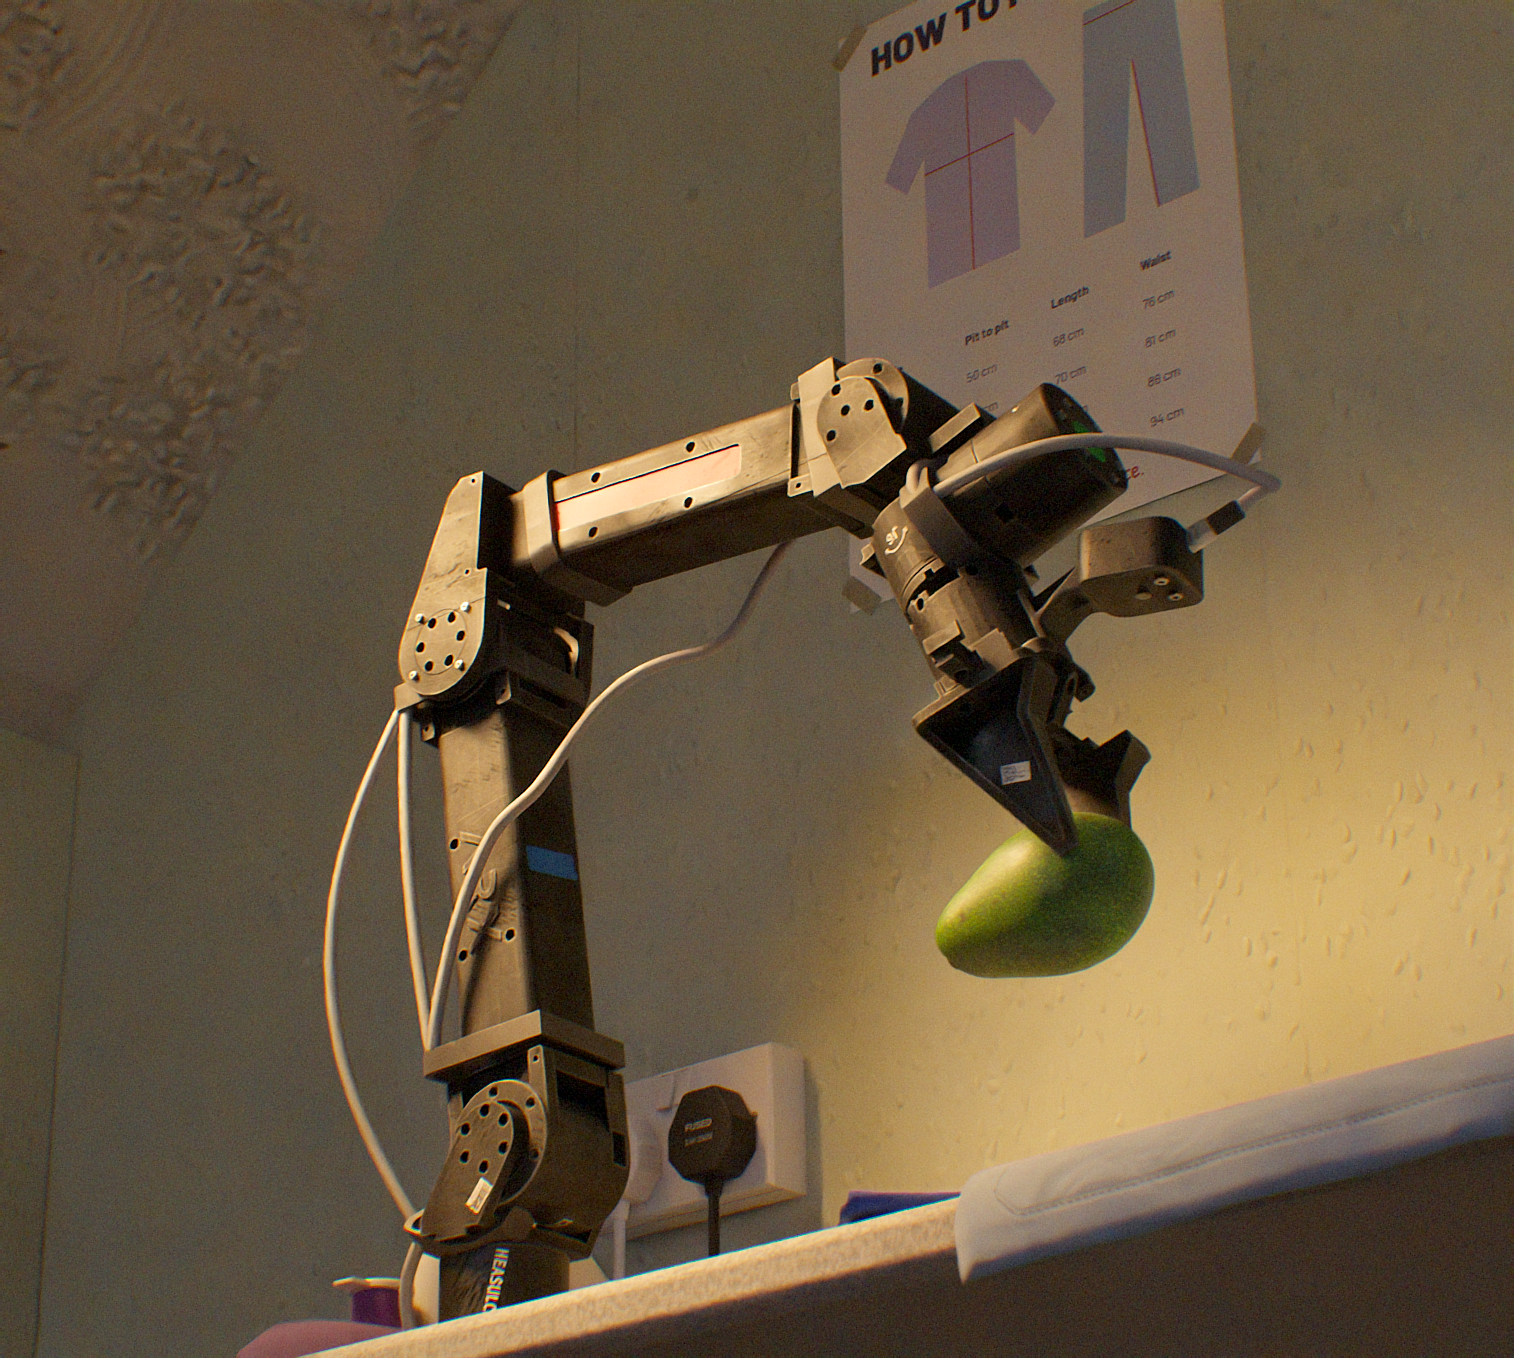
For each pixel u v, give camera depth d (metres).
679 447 1.608
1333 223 1.847
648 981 2.028
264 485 2.468
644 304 2.233
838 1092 1.895
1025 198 2.015
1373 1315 1.295
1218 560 1.828
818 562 2.042
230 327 2.443
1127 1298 1.263
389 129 2.429
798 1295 1.267
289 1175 2.202
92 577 2.490
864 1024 1.898
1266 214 1.882
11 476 2.410
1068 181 1.995
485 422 2.311
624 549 1.621
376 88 2.406
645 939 2.042
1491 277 1.761
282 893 2.301
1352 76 1.871
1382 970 1.673
